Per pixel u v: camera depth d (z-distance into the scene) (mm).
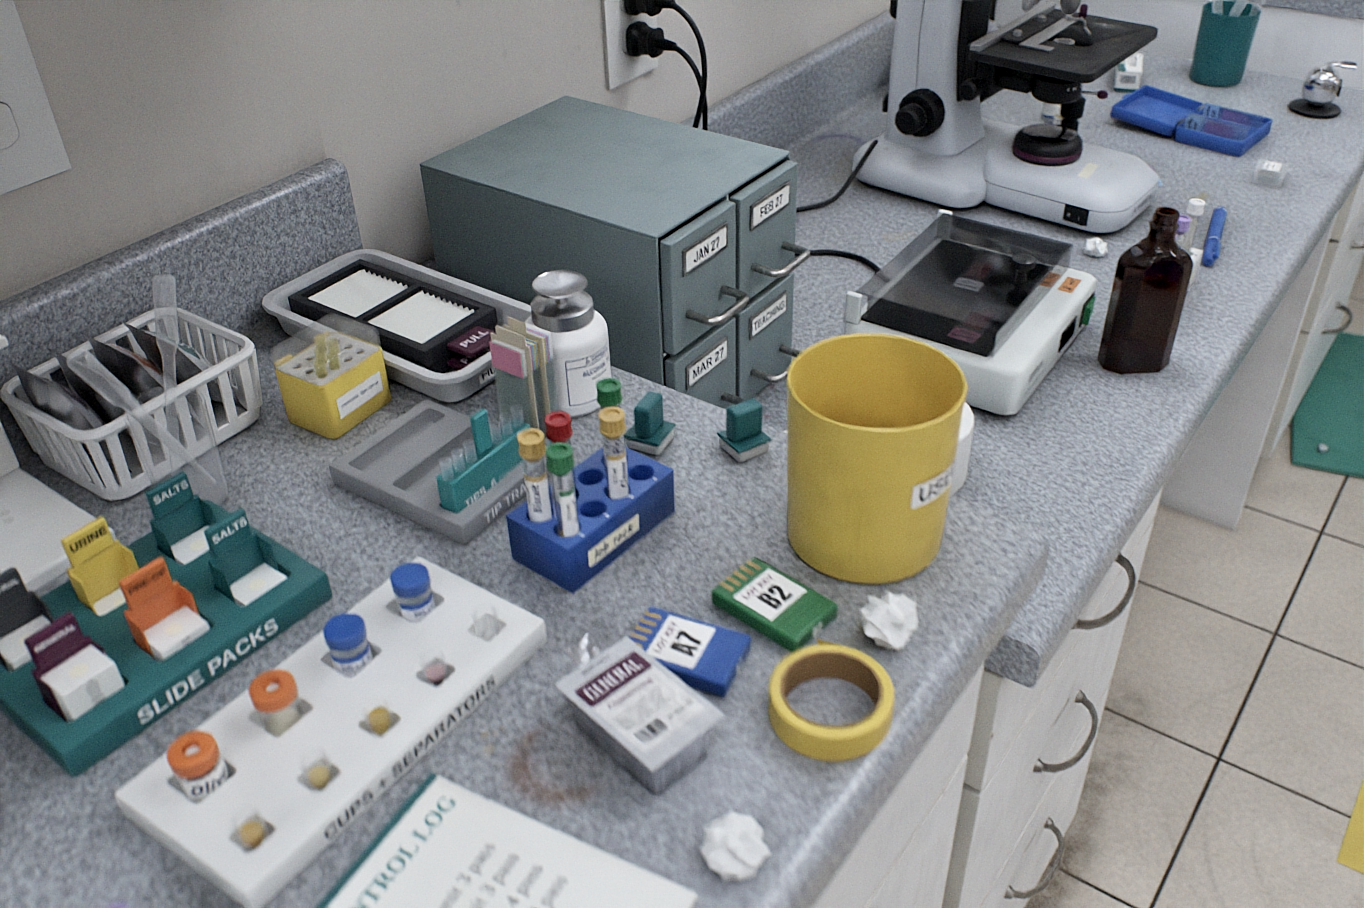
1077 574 899
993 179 1376
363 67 985
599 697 600
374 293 947
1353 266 2191
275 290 950
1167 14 1825
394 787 597
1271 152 1512
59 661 620
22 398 803
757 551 732
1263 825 1628
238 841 563
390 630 661
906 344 709
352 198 993
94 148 823
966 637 672
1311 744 1736
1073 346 1155
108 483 769
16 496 774
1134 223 1362
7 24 746
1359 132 1556
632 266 925
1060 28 1338
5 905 549
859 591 701
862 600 695
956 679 661
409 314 918
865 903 766
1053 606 872
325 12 938
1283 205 1390
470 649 648
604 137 1052
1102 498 969
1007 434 1043
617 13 1215
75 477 792
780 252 1041
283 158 951
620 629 681
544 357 794
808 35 1544
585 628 682
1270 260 1284
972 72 1370
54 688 607
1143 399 1080
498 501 756
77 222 830
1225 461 2059
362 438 837
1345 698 1803
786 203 1017
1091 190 1317
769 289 1052
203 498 787
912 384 721
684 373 976
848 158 1528
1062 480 989
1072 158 1362
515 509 716
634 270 926
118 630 662
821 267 1296
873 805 606
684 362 970
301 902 546
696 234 921
